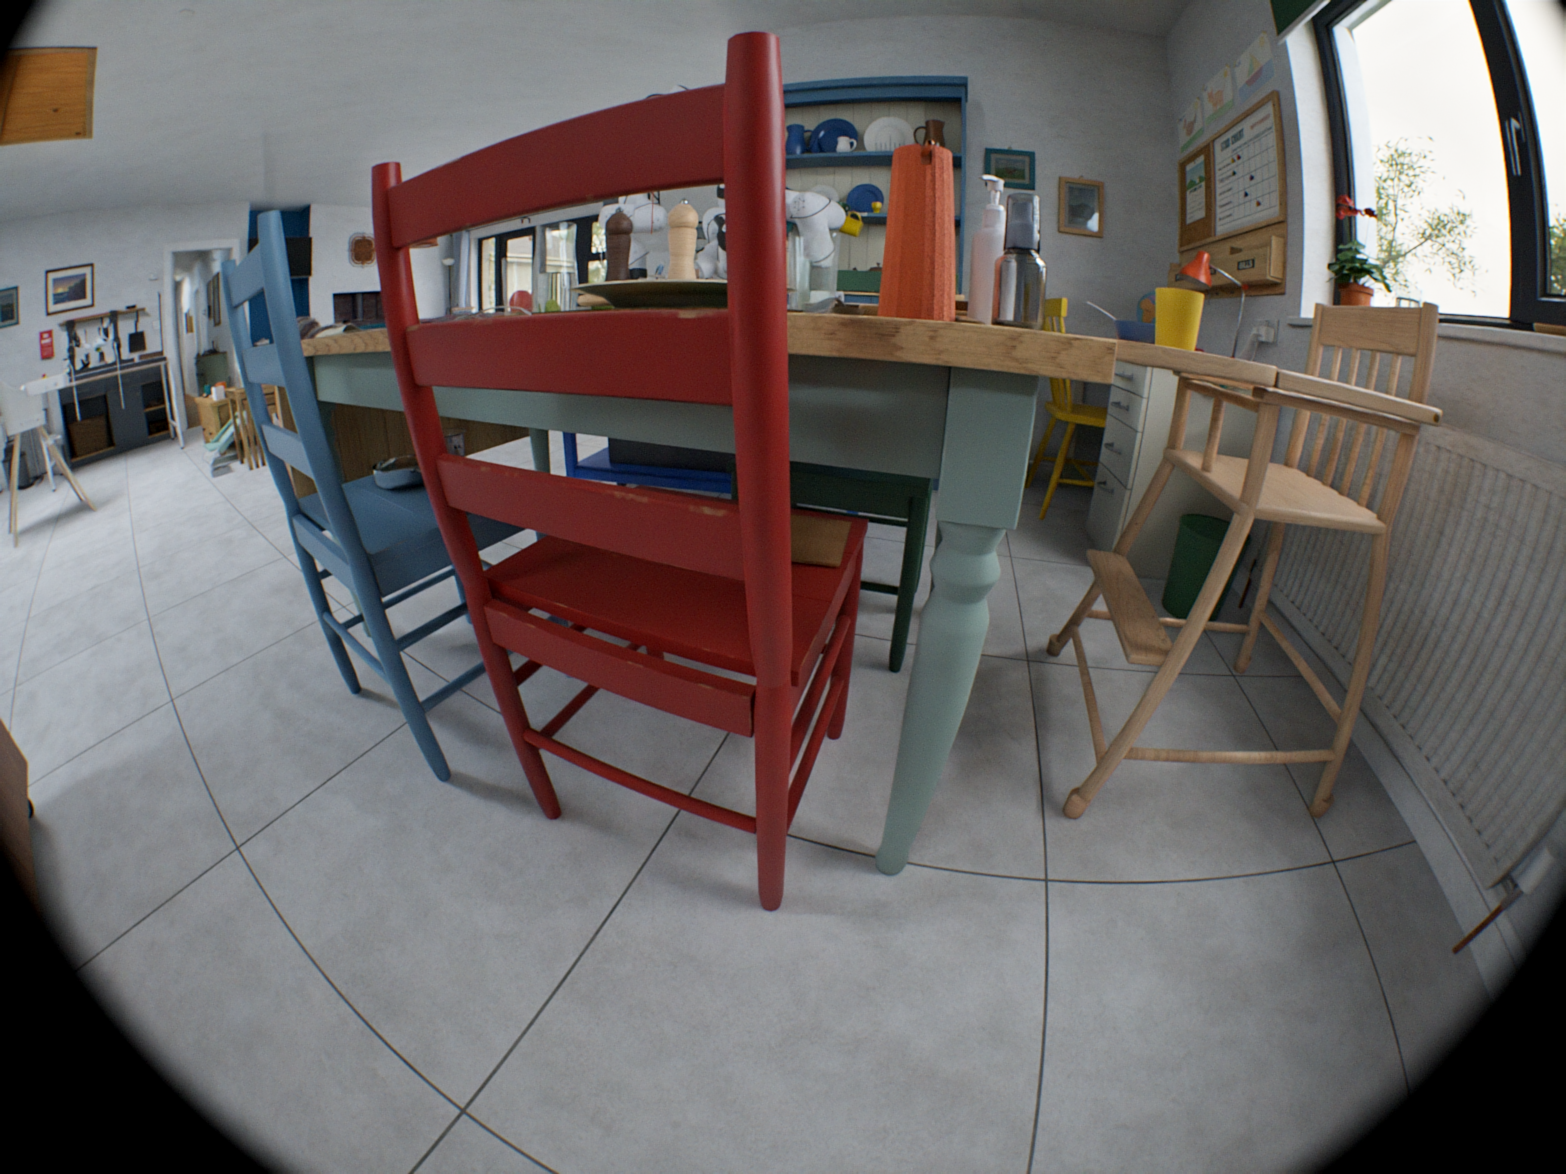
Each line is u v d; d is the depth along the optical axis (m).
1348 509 0.494
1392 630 0.524
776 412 0.299
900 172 0.461
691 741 0.846
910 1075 0.284
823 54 2.274
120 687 0.427
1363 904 0.258
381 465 0.817
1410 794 0.357
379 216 0.333
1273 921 0.329
